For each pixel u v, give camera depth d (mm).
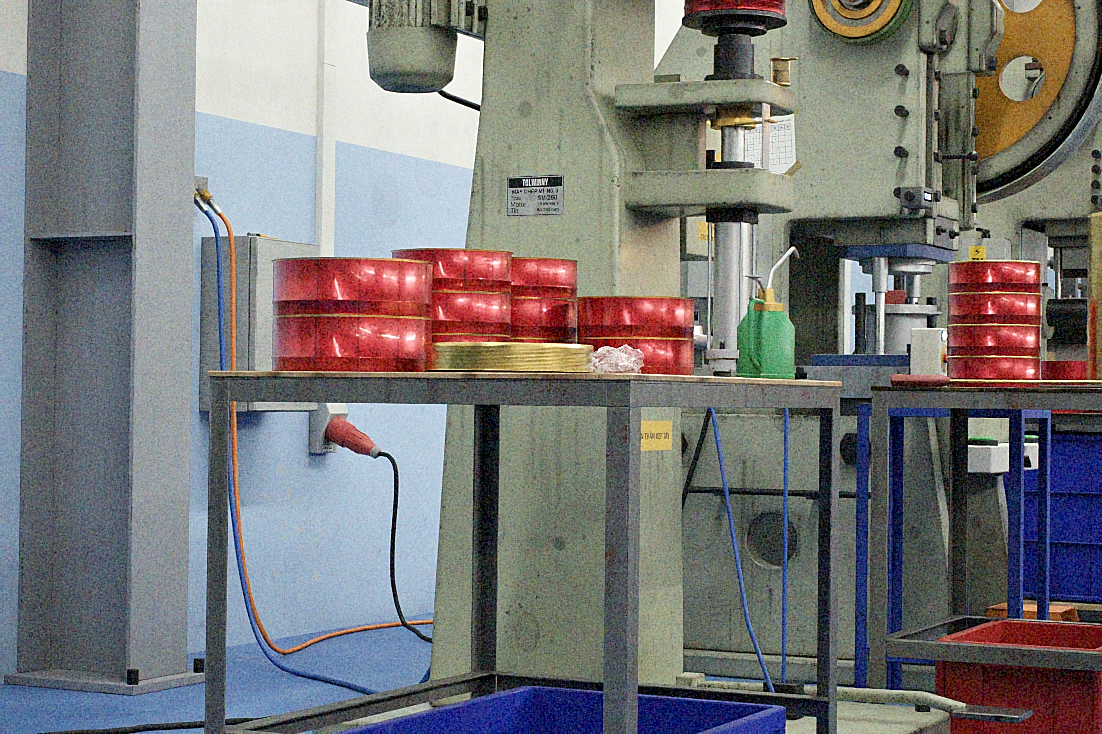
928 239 4852
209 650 2685
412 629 5491
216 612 2681
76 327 4664
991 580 5113
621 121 3617
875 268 4881
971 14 5096
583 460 3548
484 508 3326
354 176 5802
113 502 4609
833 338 5253
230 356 5138
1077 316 6438
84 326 4654
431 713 2937
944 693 3828
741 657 4805
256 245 5113
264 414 5426
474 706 3045
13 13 4580
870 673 3823
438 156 6209
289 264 2689
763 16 3517
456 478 3656
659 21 7556
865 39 4731
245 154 5347
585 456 3547
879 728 3502
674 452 3722
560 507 3566
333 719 2943
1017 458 4259
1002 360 3836
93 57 4657
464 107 6346
